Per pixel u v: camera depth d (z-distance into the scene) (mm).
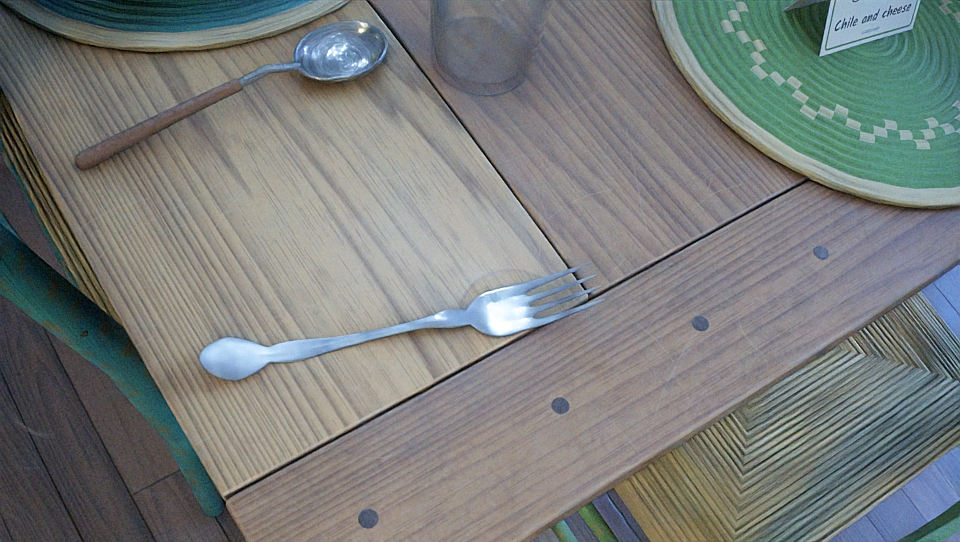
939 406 772
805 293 434
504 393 391
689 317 420
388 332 390
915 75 500
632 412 396
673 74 476
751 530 699
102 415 1116
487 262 415
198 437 364
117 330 595
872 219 458
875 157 468
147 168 409
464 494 371
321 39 444
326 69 442
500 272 414
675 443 399
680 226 439
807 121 470
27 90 417
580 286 418
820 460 728
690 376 408
